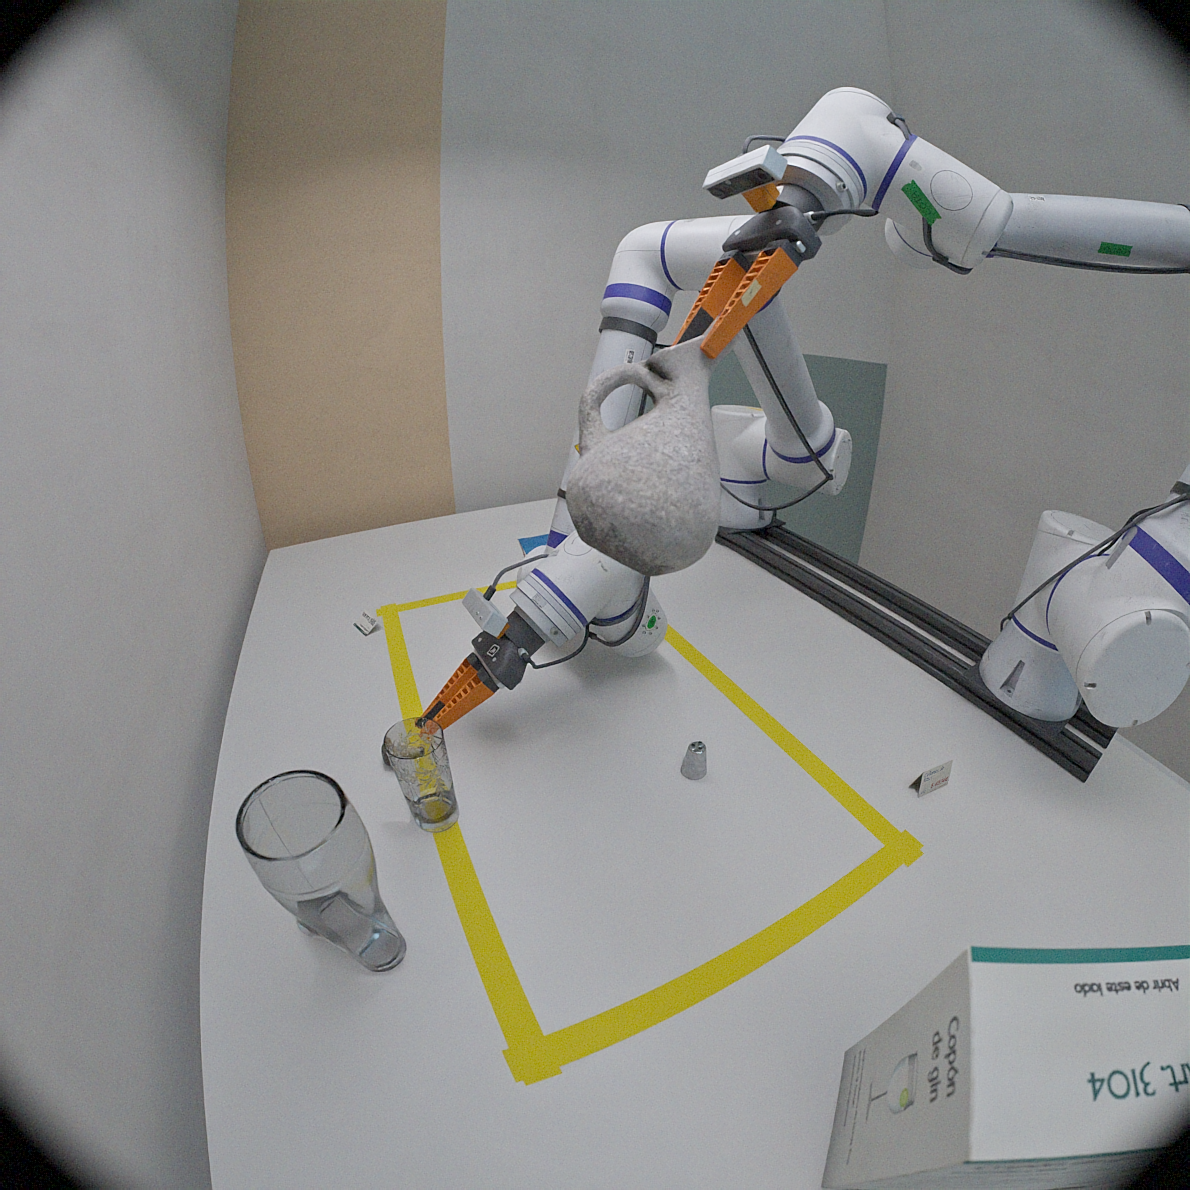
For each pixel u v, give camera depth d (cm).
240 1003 33.1
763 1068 31.8
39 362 30.7
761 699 78.6
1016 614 66.8
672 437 39.1
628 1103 29.8
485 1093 30.1
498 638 66.6
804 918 45.5
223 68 68.1
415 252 123.6
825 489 113.6
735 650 90.7
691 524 38.7
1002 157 123.8
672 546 39.1
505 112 112.6
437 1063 32.1
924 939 40.7
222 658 84.8
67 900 24.1
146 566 57.5
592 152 128.2
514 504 160.9
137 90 36.1
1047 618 56.2
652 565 40.8
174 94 48.2
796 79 135.7
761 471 122.6
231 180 91.0
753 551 122.2
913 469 217.5
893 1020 26.4
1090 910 37.4
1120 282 104.8
